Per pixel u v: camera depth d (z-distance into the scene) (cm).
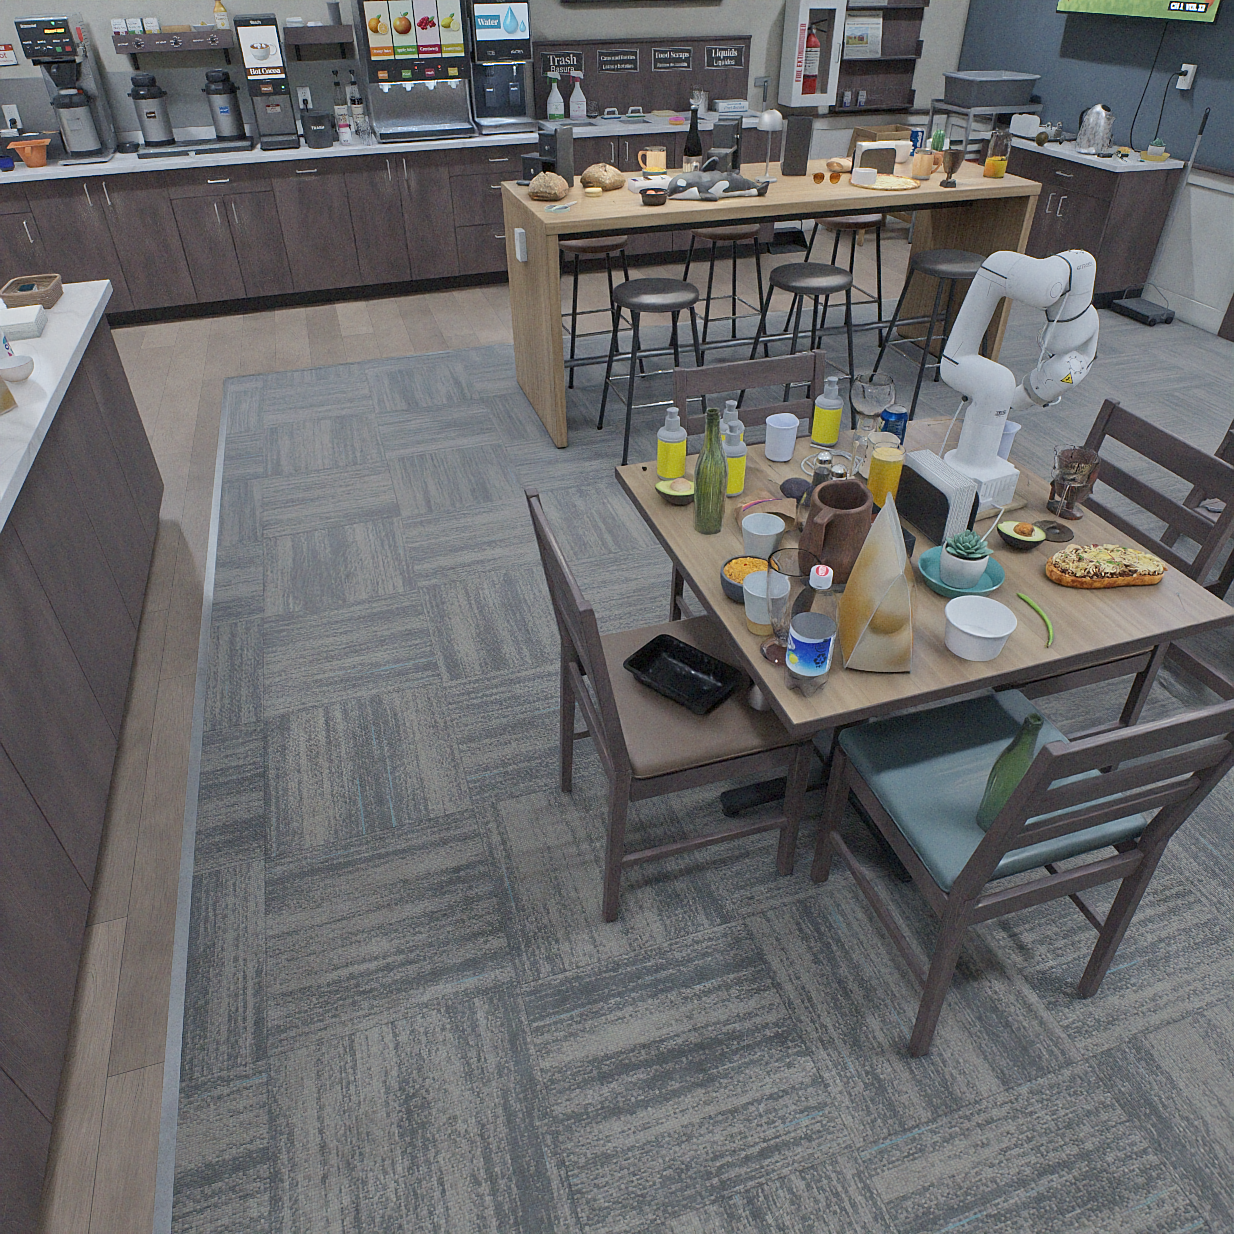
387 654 268.4
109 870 205.0
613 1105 162.2
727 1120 159.9
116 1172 152.9
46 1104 149.1
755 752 174.7
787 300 538.7
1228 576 268.5
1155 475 356.2
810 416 239.2
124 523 270.2
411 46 480.3
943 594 161.4
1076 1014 175.0
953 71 640.9
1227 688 232.7
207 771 230.2
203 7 488.6
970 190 366.6
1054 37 553.4
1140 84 503.0
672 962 185.5
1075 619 156.0
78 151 470.6
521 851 209.0
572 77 564.9
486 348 476.5
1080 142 497.9
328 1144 156.9
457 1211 148.3
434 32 479.9
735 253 451.8
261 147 489.5
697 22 571.1
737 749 172.0
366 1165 154.1
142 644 273.2
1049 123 532.4
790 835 193.6
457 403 418.2
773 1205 148.6
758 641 151.8
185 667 264.1
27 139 476.8
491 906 196.9
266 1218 147.3
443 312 525.9
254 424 402.0
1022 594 160.8
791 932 191.0
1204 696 249.9
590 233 365.3
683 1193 150.3
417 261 539.7
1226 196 467.8
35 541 196.2
